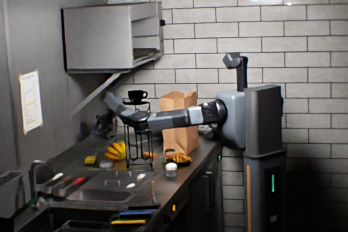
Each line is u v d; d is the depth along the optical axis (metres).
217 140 4.412
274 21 4.324
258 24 4.355
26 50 3.474
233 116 3.488
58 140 3.867
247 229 3.569
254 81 4.441
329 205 4.473
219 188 4.550
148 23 4.285
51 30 3.762
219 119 3.518
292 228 4.577
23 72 3.445
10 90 3.309
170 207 3.347
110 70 3.889
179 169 3.763
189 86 4.569
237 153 4.575
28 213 3.123
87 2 4.267
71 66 3.905
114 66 3.832
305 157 4.451
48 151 3.739
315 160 4.437
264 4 4.317
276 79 4.397
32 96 3.544
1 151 3.230
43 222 3.157
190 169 3.751
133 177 3.624
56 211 3.207
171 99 4.044
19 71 3.403
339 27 4.216
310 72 4.327
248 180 3.499
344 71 4.265
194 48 4.505
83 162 4.020
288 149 4.472
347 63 4.249
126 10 3.744
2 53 3.231
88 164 3.954
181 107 4.017
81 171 3.821
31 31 3.525
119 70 3.873
